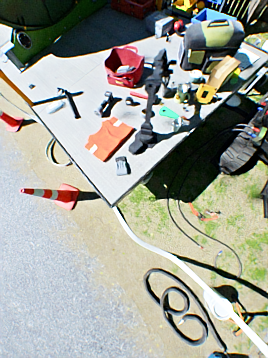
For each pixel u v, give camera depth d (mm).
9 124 2467
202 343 1342
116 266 1725
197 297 1501
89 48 1413
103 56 1340
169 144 987
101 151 1040
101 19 1535
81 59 1382
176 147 991
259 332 1317
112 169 1006
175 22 1290
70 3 1428
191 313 1469
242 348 1306
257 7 2042
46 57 1500
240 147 1414
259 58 1056
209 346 1359
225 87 1036
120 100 1152
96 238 1850
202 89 915
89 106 1188
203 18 1142
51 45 1552
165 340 1437
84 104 1204
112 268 1726
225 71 880
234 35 832
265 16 2287
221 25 853
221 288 1484
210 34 852
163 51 676
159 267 1649
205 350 1355
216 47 903
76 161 1068
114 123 1095
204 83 1074
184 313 1444
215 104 1011
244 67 1051
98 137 1076
